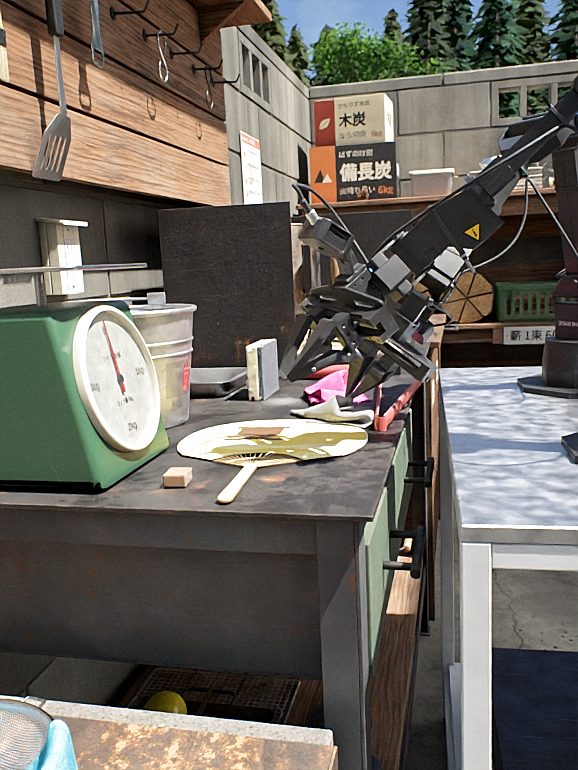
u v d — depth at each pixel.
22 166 1.005
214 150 1.793
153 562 0.767
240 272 1.432
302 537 0.678
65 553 0.790
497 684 1.314
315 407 1.036
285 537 0.682
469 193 0.801
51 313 0.725
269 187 2.609
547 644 1.902
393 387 1.267
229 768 0.614
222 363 1.475
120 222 1.462
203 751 0.637
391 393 1.213
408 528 2.027
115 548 0.774
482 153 3.173
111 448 0.770
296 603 0.738
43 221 1.166
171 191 1.524
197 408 1.165
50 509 0.719
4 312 0.738
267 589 0.742
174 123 1.542
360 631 0.677
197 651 0.774
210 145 1.765
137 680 1.440
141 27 1.385
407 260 0.838
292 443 0.902
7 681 1.090
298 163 3.082
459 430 0.956
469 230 0.810
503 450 0.850
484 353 3.323
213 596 0.758
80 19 1.162
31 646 0.822
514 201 2.781
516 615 2.061
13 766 0.598
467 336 2.951
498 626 2.005
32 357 0.730
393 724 1.267
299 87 3.111
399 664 1.452
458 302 2.921
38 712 0.601
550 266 3.162
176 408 1.033
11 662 1.100
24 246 1.140
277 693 1.349
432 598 2.039
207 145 1.744
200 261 1.447
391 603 1.708
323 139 3.017
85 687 1.315
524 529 0.615
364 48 28.586
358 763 0.702
